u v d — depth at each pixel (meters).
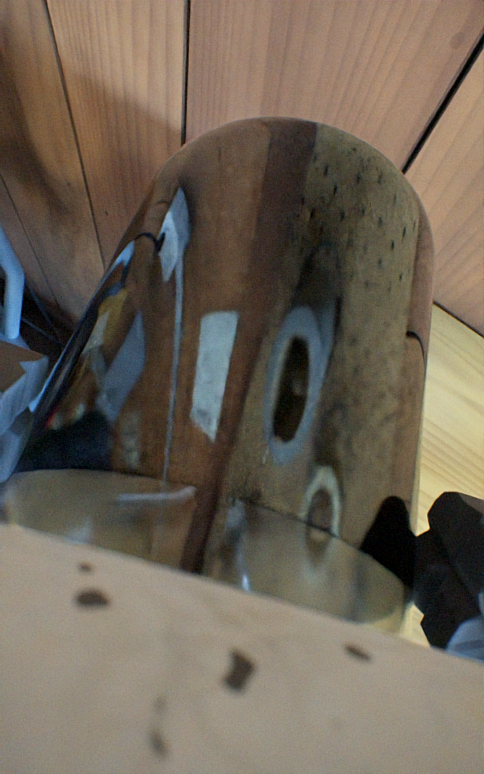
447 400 0.423
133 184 0.603
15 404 0.064
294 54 0.354
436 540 0.083
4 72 0.592
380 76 0.330
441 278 0.425
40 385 0.074
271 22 0.347
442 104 0.331
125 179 0.605
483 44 0.286
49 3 0.464
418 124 0.338
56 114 0.591
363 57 0.327
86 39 0.469
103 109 0.530
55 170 0.697
